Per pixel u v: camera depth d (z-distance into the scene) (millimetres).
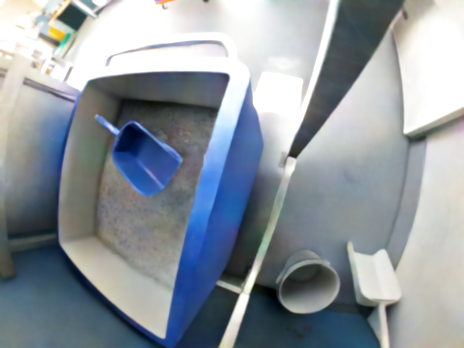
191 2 1178
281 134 927
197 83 359
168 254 505
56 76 1521
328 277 697
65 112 563
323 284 713
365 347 376
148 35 1270
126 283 447
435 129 470
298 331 546
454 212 296
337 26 76
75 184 495
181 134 516
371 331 475
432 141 502
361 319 593
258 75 975
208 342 434
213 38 309
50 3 1104
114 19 1556
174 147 516
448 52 216
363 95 806
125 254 558
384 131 767
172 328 290
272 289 881
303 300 691
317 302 639
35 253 400
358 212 796
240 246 952
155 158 533
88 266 426
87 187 553
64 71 1593
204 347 407
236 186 426
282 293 679
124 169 477
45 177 532
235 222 598
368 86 795
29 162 432
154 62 333
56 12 1208
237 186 439
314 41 889
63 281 394
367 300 445
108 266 482
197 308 401
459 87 218
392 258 628
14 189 362
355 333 489
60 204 438
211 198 279
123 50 390
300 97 907
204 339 445
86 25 1934
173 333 289
